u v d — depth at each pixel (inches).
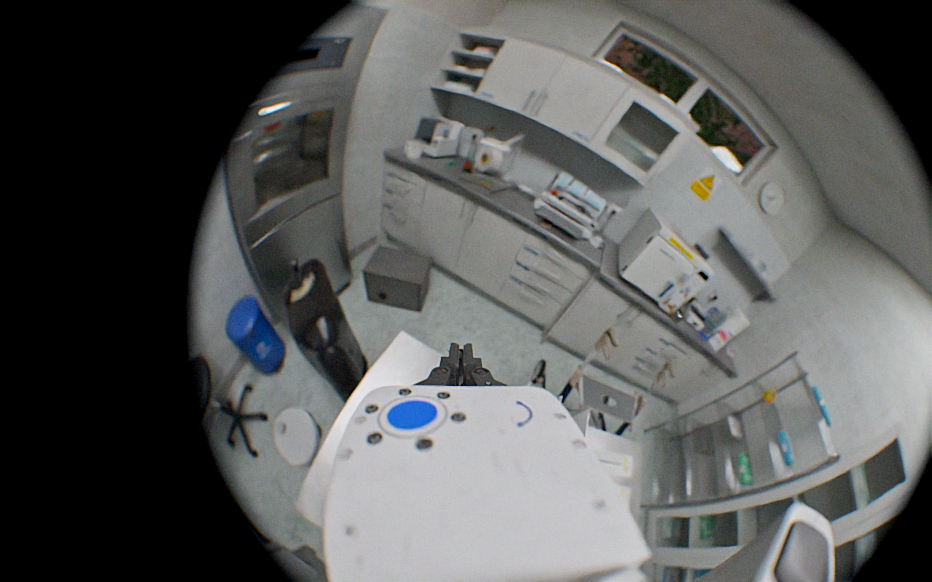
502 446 2.42
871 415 14.86
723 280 71.88
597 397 42.82
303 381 25.04
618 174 57.47
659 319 58.24
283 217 13.81
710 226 60.80
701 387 75.20
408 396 2.89
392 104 27.40
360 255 52.58
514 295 66.55
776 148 36.65
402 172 41.97
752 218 54.17
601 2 17.47
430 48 20.16
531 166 59.90
